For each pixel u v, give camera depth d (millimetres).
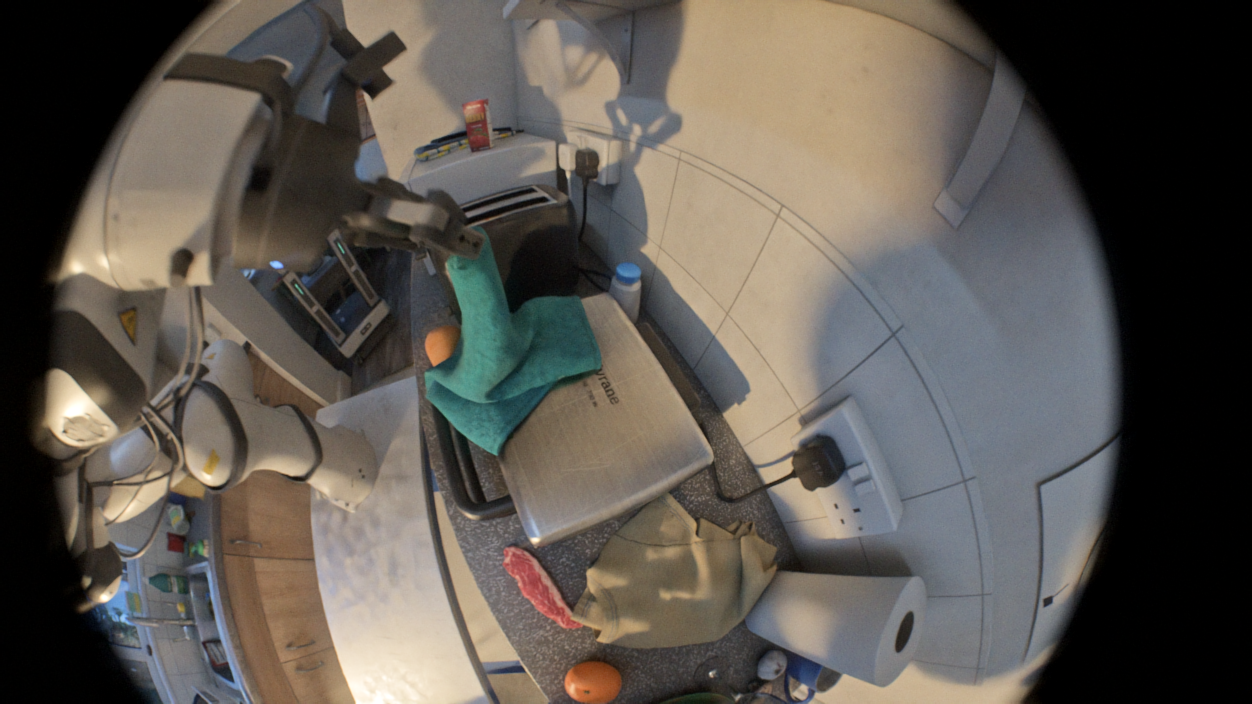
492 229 309
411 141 458
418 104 359
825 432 180
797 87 64
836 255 133
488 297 202
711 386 392
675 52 114
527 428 266
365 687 167
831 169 95
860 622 77
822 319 175
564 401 281
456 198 398
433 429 370
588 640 238
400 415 473
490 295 202
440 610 304
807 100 67
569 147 333
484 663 649
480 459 353
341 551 321
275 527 450
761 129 124
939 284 56
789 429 261
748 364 300
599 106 275
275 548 401
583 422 271
